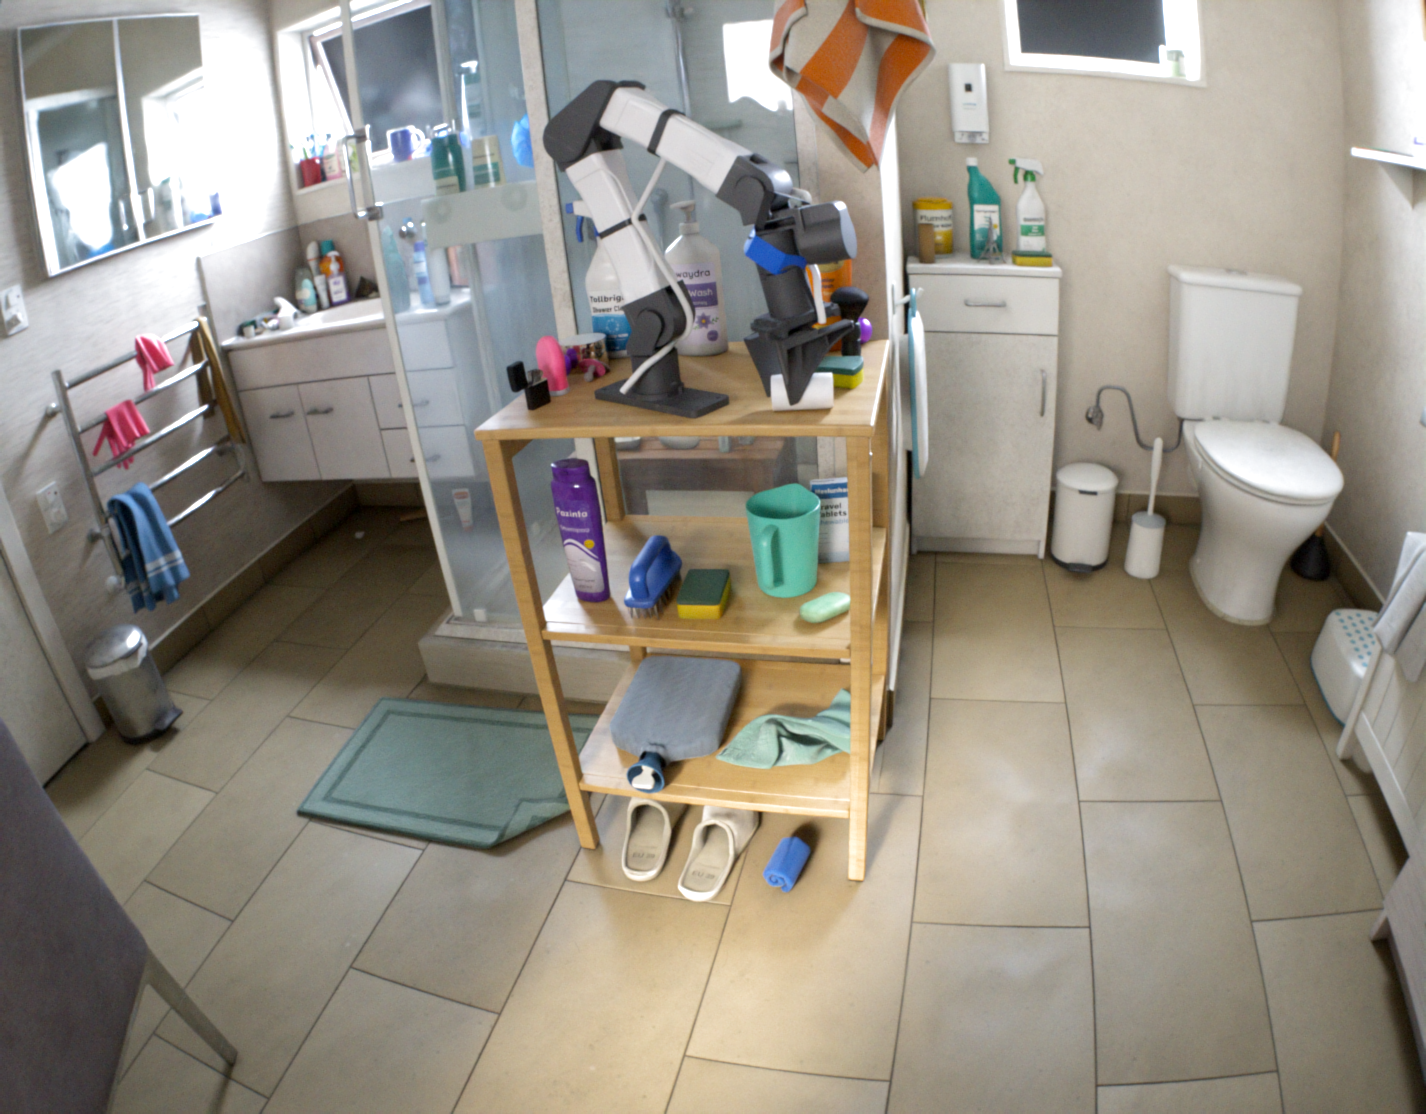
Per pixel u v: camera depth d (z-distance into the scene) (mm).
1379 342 1634
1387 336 1586
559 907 1360
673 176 2221
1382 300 1587
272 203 2419
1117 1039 987
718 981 1202
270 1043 1084
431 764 1712
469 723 1830
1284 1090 818
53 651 1701
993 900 1272
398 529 2831
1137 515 2067
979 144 1978
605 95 895
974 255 1990
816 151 1258
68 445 1743
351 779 1678
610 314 1314
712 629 1211
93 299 1763
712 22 1972
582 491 1213
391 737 1802
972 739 1634
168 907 1337
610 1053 1094
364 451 2352
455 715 1859
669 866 1429
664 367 1073
